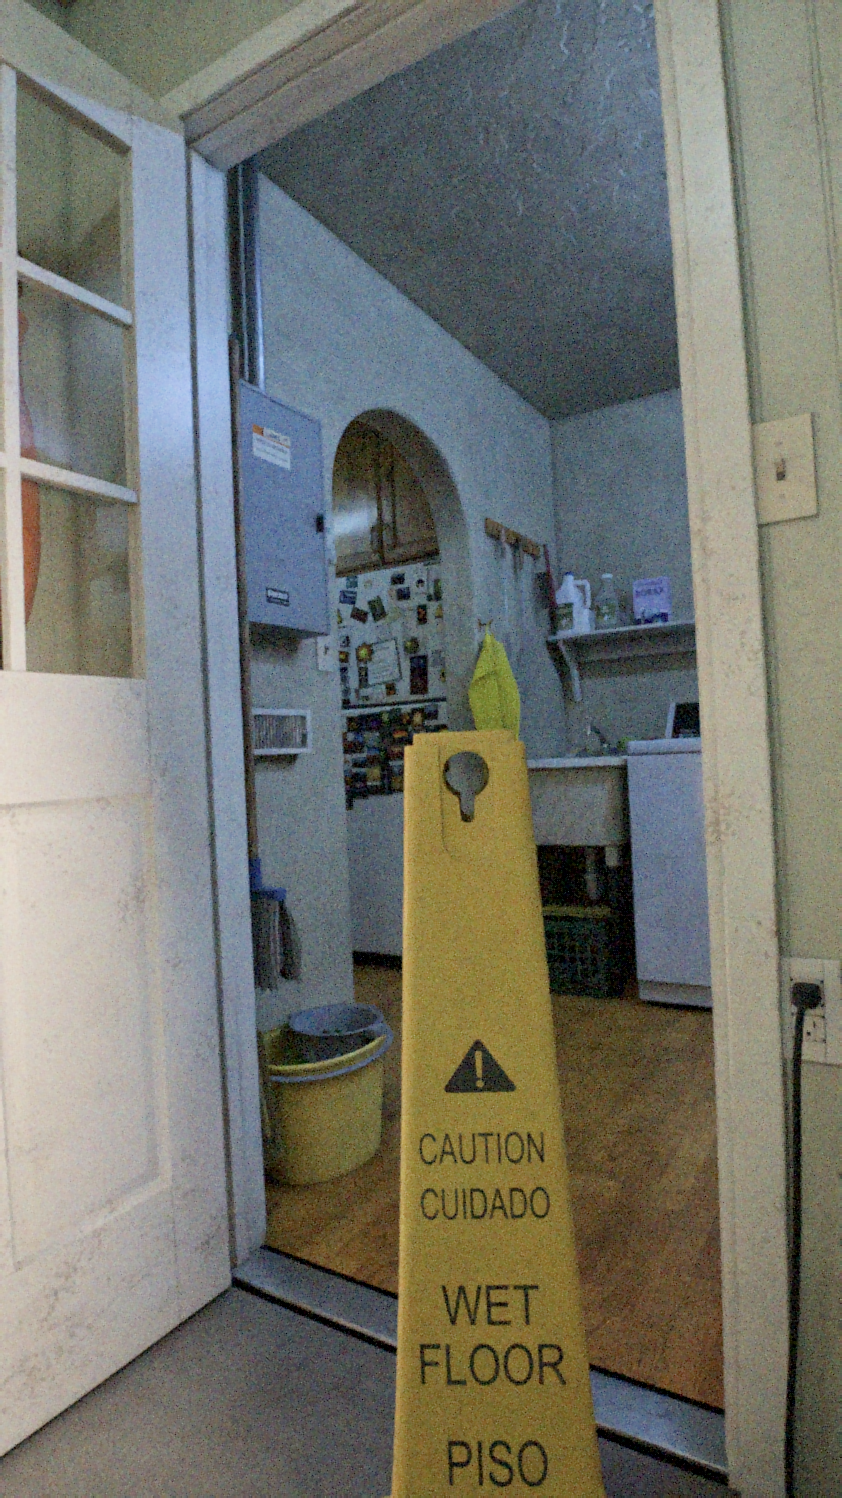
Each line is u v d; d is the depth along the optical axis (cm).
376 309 248.9
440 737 69.7
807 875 87.0
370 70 127.6
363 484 354.3
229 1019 140.2
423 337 273.9
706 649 92.3
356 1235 147.9
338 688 223.5
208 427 142.1
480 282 258.7
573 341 299.7
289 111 135.3
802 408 86.4
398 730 330.3
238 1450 100.5
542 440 364.4
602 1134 183.0
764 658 88.0
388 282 255.8
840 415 84.5
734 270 88.5
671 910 265.6
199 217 142.0
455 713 303.4
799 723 87.2
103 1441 102.3
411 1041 67.7
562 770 291.8
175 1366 115.8
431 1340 65.8
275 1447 100.8
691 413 92.7
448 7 115.5
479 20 119.1
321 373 223.0
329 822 217.3
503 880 67.9
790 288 86.8
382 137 194.1
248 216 191.5
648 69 176.1
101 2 148.5
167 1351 119.0
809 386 86.0
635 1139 179.7
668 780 265.6
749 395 88.7
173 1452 100.4
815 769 86.4
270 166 202.1
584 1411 64.6
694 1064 220.5
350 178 208.0
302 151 197.4
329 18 118.1
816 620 86.2
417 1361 65.8
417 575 324.4
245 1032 144.9
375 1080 178.5
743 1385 89.5
